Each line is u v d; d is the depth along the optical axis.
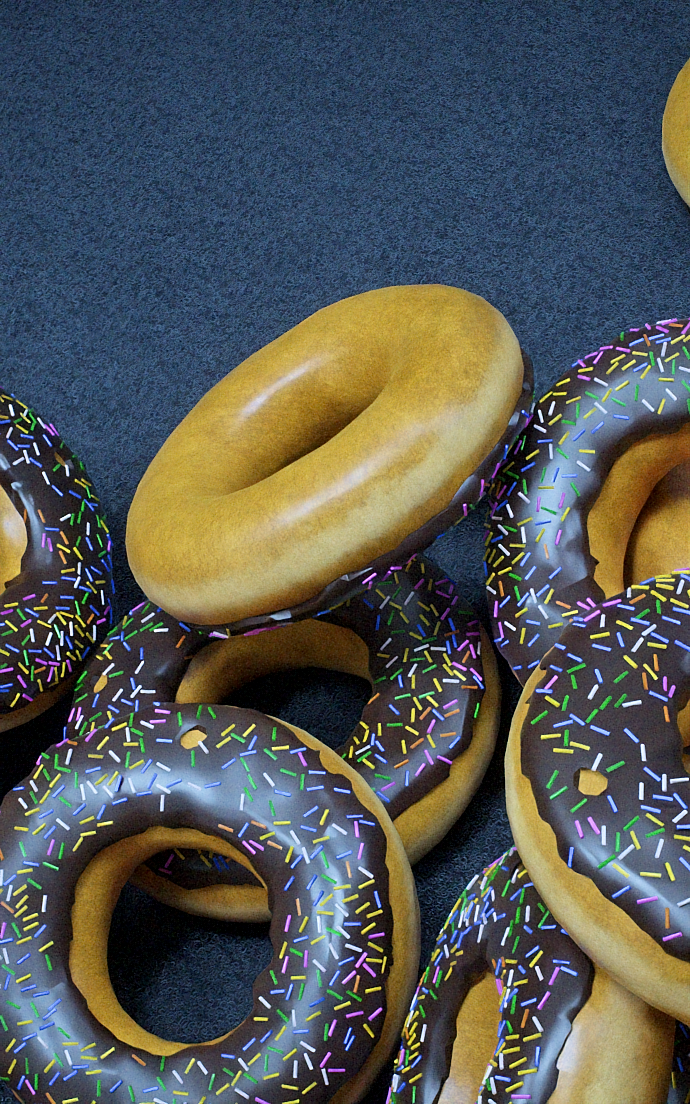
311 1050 0.554
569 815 0.470
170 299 0.774
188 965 0.622
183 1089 0.564
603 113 0.776
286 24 0.844
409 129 0.794
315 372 0.645
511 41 0.809
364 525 0.581
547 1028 0.478
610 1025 0.477
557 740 0.480
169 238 0.792
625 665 0.492
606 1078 0.474
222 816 0.573
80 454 0.742
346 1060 0.554
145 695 0.636
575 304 0.728
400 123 0.797
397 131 0.795
